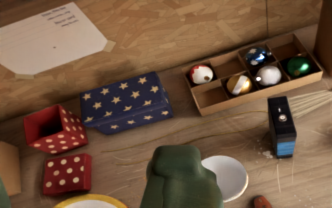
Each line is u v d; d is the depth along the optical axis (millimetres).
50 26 503
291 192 511
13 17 311
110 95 580
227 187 531
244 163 551
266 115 586
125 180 585
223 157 509
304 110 555
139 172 586
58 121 651
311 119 563
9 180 604
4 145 636
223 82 623
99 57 604
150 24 555
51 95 681
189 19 567
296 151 541
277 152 495
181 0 520
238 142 572
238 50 629
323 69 606
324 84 590
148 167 94
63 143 605
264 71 570
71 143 615
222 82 622
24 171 644
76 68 618
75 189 571
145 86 572
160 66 680
